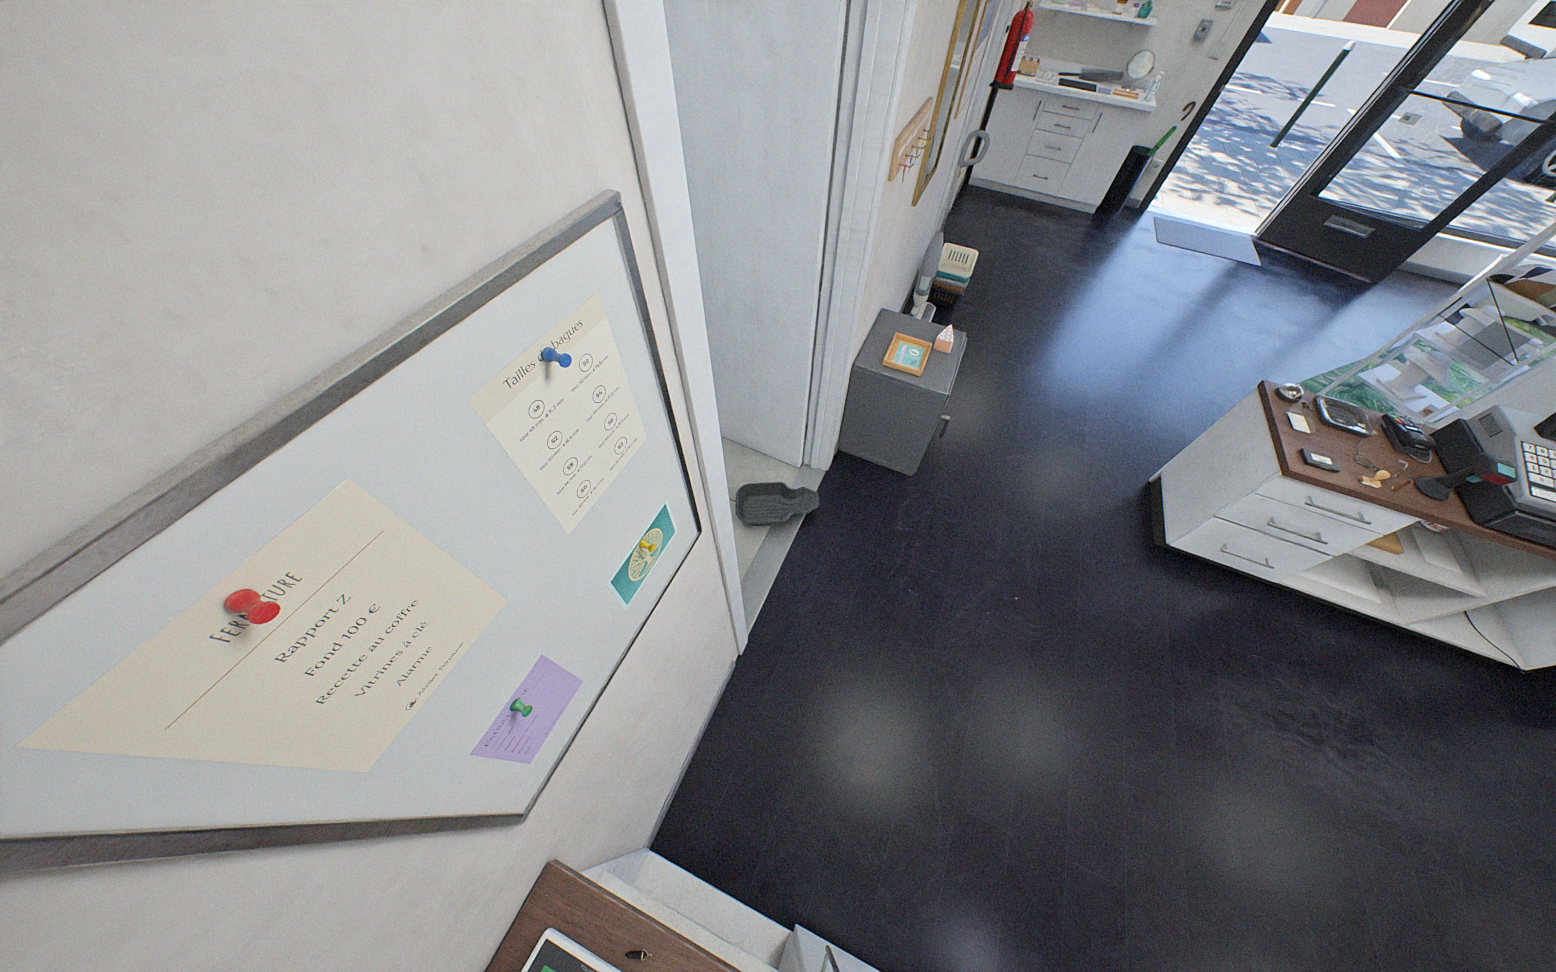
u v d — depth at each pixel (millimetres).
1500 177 3213
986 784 1615
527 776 594
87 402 186
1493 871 1559
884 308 2349
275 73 202
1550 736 1825
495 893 642
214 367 216
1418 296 3769
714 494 885
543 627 515
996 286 3472
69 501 190
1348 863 1547
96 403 188
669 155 440
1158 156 4095
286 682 283
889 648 1867
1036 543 2194
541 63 309
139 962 270
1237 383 2980
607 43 350
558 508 468
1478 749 1781
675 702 1186
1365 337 3376
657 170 431
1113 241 3999
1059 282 3559
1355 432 1743
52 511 187
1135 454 2565
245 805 285
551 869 757
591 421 470
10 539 180
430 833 471
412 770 405
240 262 212
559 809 746
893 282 2329
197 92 185
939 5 1264
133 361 193
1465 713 1856
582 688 654
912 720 1719
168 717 236
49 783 205
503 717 503
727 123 1263
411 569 336
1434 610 1865
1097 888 1470
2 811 195
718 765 1600
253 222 212
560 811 752
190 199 193
